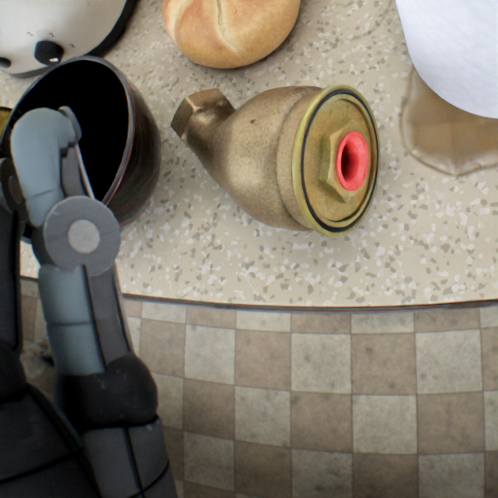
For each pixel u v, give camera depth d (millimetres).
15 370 67
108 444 72
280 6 288
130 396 84
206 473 874
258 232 253
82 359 82
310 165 195
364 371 950
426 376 915
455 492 757
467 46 196
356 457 846
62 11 298
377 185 252
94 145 291
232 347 1039
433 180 246
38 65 339
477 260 220
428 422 859
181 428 946
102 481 65
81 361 82
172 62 329
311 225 192
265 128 200
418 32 221
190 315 1101
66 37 315
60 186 97
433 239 230
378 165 244
